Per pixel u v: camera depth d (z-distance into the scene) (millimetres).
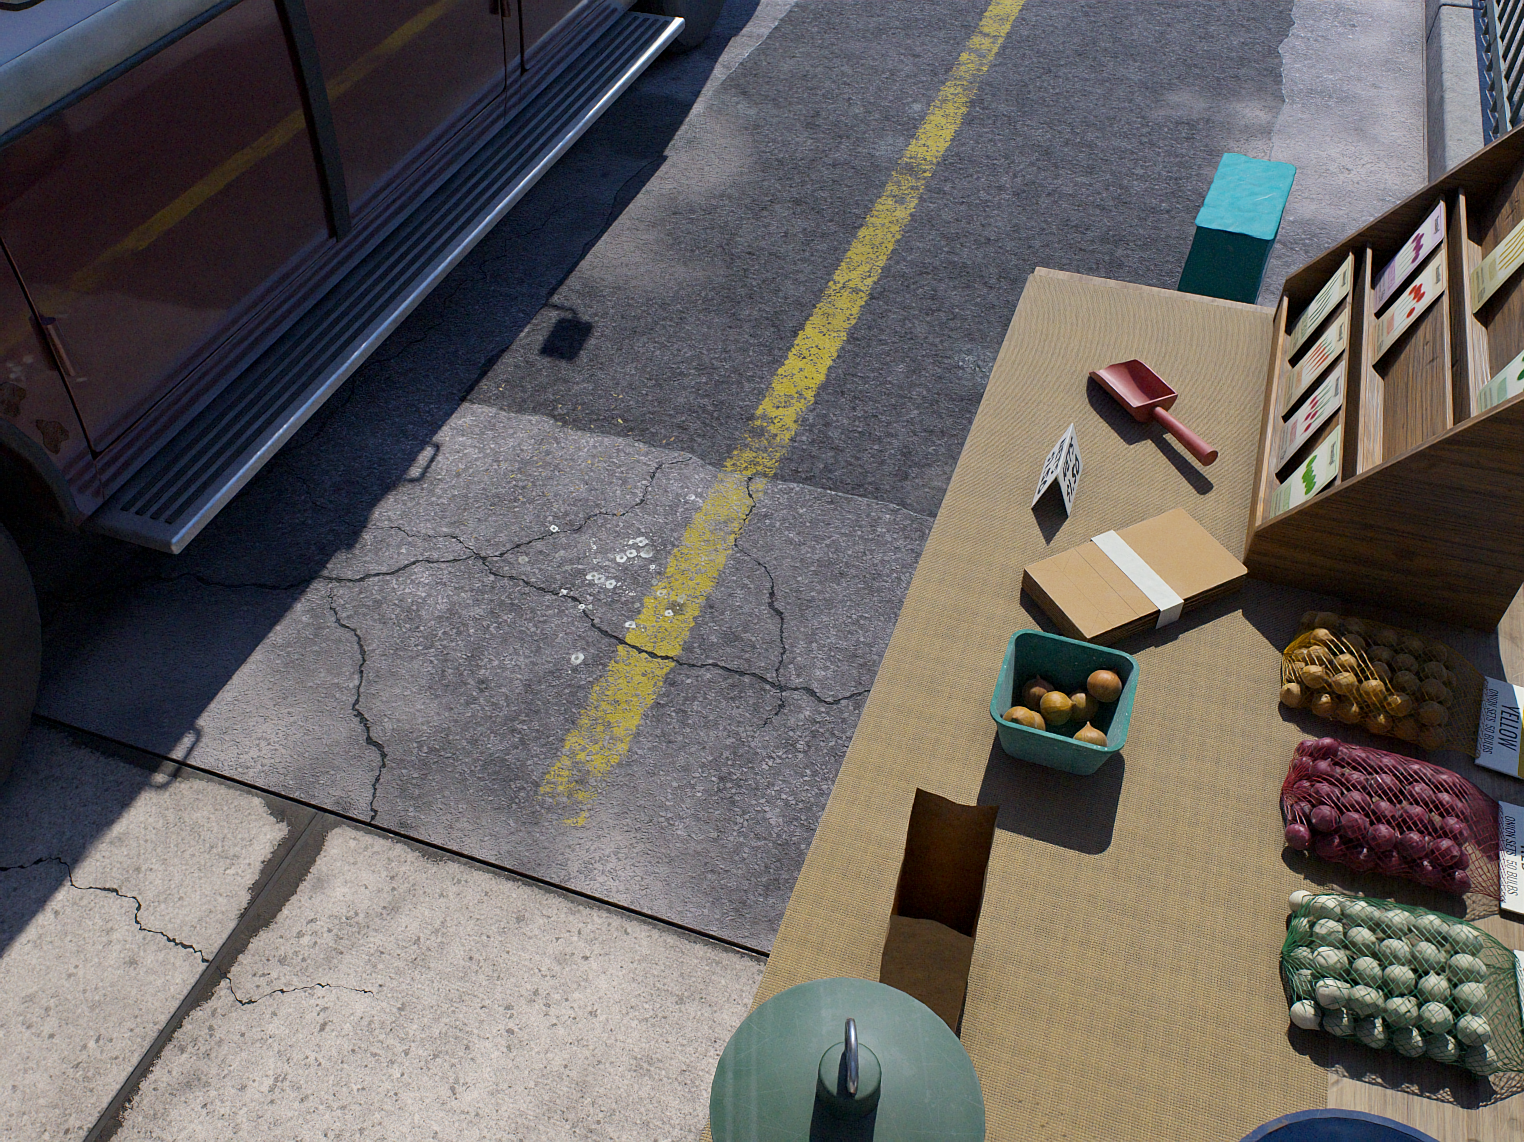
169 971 1838
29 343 1829
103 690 2209
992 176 3437
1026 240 3206
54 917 1901
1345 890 1058
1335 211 3286
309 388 2341
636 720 2148
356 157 2451
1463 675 1218
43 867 1962
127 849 1983
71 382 1926
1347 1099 937
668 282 3091
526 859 1961
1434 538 1203
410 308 2551
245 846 1984
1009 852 1087
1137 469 1434
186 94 1990
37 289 1816
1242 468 1433
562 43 3160
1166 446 1462
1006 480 1424
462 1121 1682
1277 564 1287
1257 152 3513
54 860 1970
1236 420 1493
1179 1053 962
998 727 1122
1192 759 1153
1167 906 1049
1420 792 1072
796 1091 676
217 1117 1689
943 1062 699
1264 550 1281
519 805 2031
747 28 4141
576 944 1859
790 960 1019
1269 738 1168
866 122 3667
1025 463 1444
